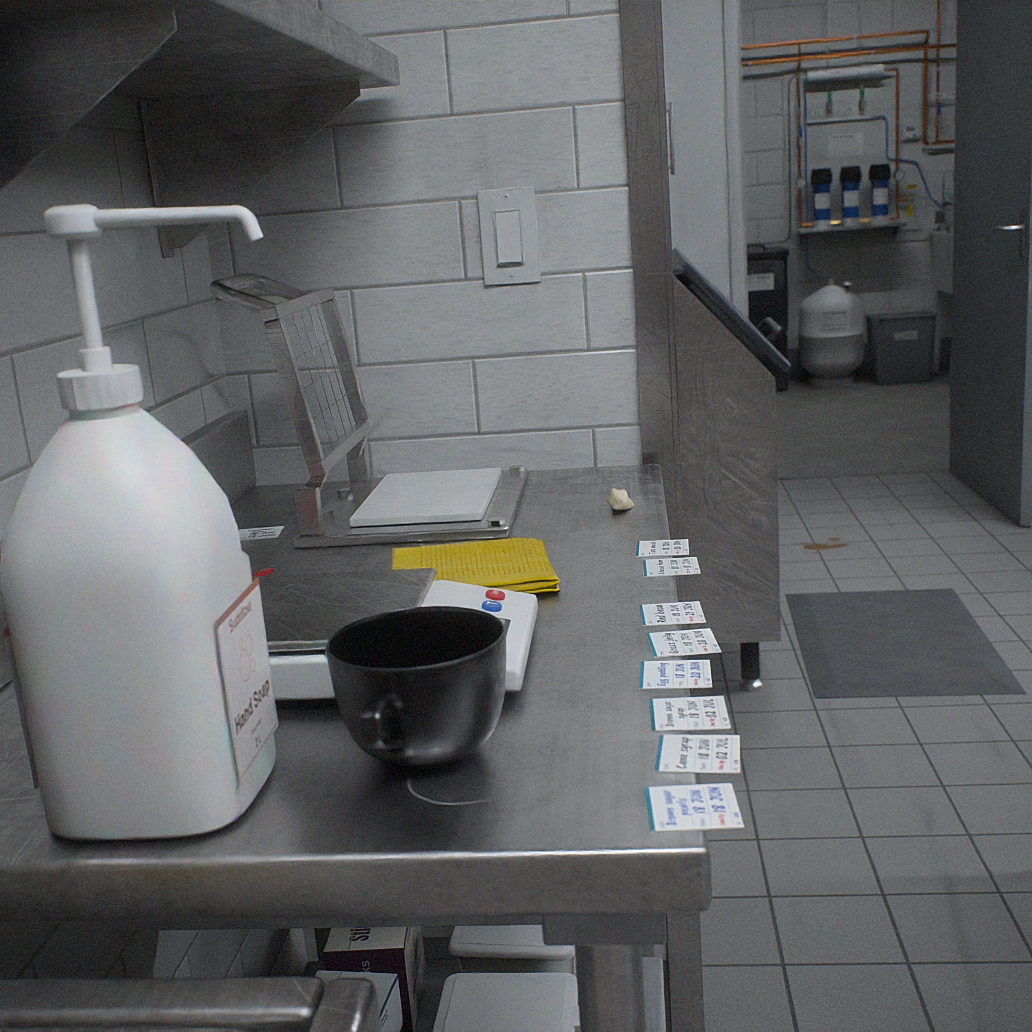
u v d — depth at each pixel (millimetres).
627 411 1576
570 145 1495
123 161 1317
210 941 1453
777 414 6625
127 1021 617
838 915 2117
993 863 2235
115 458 657
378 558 1214
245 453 1550
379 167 1523
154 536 649
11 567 657
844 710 2920
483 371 1579
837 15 7125
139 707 666
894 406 6587
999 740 2707
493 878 652
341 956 1482
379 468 1626
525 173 1508
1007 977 1921
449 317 1564
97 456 656
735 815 666
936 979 1930
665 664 884
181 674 664
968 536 4198
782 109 7289
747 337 2850
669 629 956
